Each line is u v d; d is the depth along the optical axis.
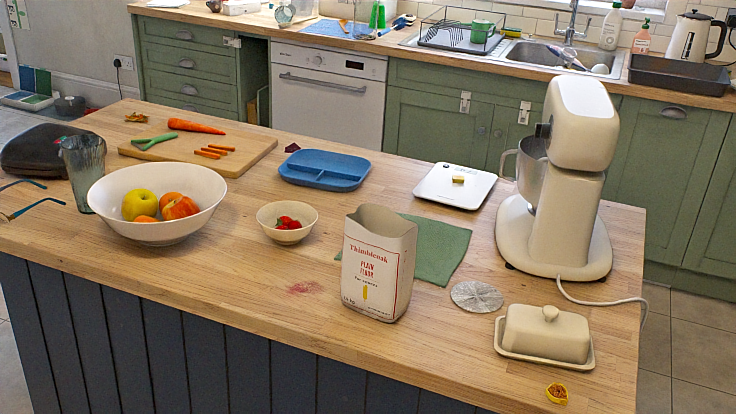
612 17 2.939
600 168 1.222
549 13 3.136
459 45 2.930
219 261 1.328
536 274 1.328
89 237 1.379
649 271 2.960
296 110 3.210
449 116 2.942
